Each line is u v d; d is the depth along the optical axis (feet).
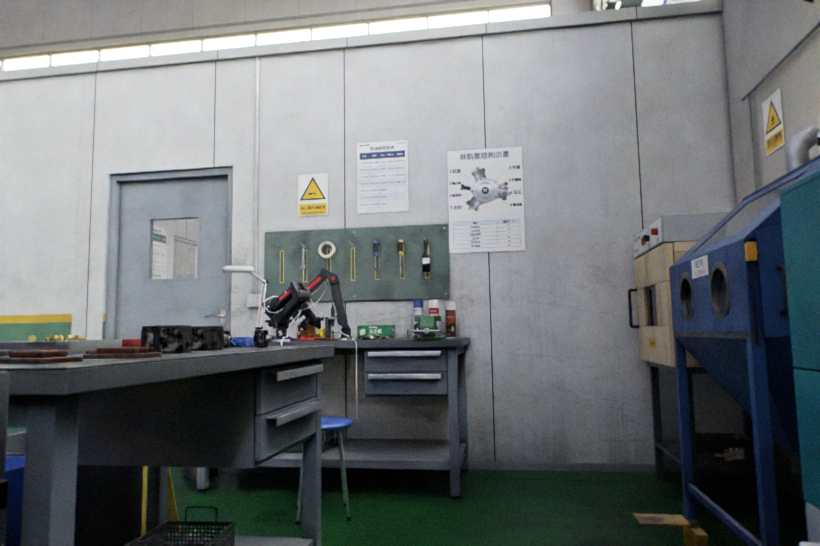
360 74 13.649
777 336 5.974
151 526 6.819
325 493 10.705
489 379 12.513
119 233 14.533
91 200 14.453
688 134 12.348
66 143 14.722
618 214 12.418
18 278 14.568
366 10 32.191
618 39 12.774
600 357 12.197
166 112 14.358
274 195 13.698
